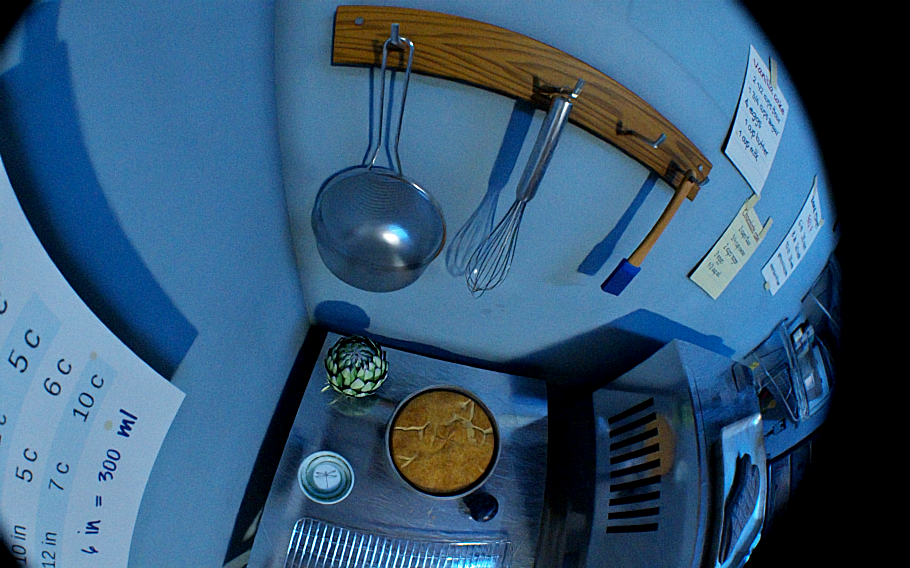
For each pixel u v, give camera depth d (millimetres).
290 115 267
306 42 194
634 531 169
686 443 169
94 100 60
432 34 163
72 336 69
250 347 366
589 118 176
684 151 141
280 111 263
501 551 302
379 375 415
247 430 387
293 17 169
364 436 442
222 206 235
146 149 121
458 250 374
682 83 95
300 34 186
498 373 549
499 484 394
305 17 170
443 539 325
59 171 57
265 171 291
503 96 205
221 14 110
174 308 198
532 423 477
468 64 178
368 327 591
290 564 267
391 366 538
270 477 524
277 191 336
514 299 421
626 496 233
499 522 343
